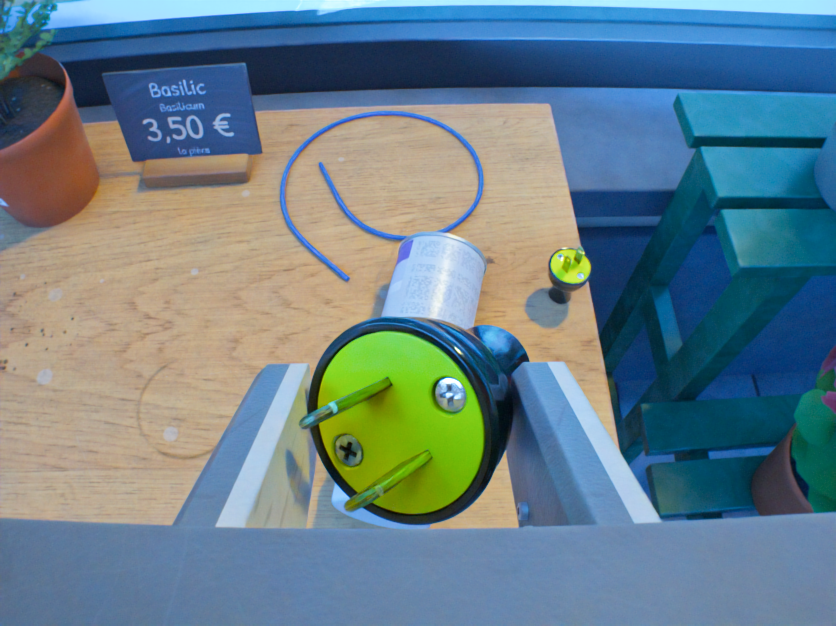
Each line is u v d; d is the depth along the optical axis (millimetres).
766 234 505
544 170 586
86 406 475
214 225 555
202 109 535
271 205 565
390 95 822
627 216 796
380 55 782
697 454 709
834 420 500
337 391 107
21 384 483
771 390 1299
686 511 661
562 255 493
